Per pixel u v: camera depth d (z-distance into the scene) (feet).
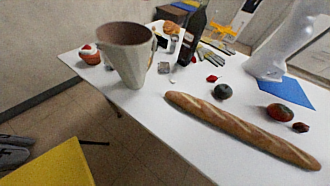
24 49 2.412
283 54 1.441
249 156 0.961
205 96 1.336
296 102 1.523
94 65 1.376
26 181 1.232
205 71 1.665
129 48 0.684
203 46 2.195
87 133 2.933
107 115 3.329
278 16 6.747
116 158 2.682
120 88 1.215
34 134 2.736
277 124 1.233
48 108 3.191
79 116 3.182
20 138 2.268
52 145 2.650
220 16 8.424
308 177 0.926
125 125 3.222
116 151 2.775
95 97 3.655
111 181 2.405
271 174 0.897
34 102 3.113
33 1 2.167
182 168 2.761
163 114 1.092
